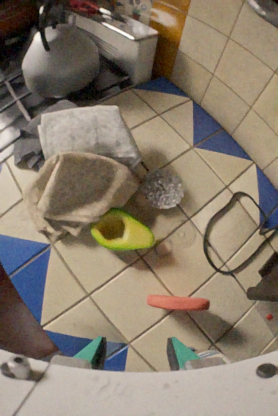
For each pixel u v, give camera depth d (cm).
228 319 34.6
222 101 41.2
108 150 35.4
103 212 33.7
